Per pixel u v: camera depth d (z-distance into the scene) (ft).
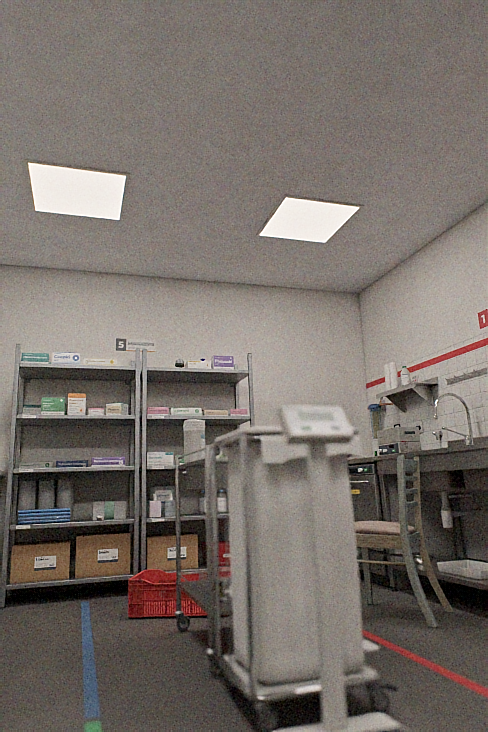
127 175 10.455
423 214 12.497
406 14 7.123
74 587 13.060
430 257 13.933
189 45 7.492
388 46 7.636
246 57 7.739
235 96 8.503
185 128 9.214
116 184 10.758
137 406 13.109
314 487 5.211
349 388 16.611
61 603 11.588
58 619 10.122
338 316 17.102
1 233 12.662
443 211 12.392
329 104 8.760
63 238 13.023
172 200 11.493
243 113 8.896
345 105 8.796
